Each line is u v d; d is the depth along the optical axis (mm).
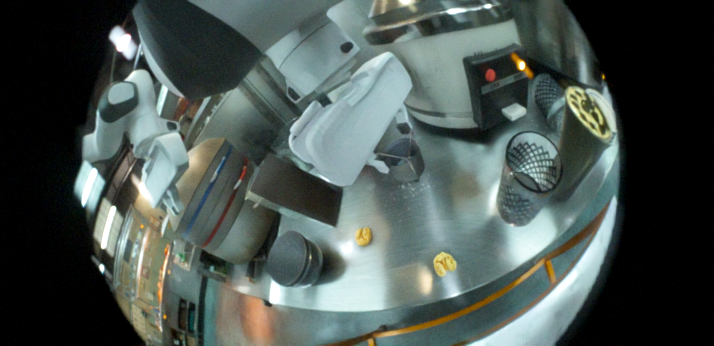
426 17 147
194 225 387
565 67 102
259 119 764
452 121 270
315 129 174
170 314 791
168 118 862
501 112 195
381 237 274
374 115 213
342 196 379
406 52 213
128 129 109
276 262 266
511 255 139
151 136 155
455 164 275
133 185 2198
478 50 152
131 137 115
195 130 930
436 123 303
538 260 367
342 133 193
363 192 355
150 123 149
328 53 147
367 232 283
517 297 390
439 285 178
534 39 155
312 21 127
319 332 825
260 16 56
